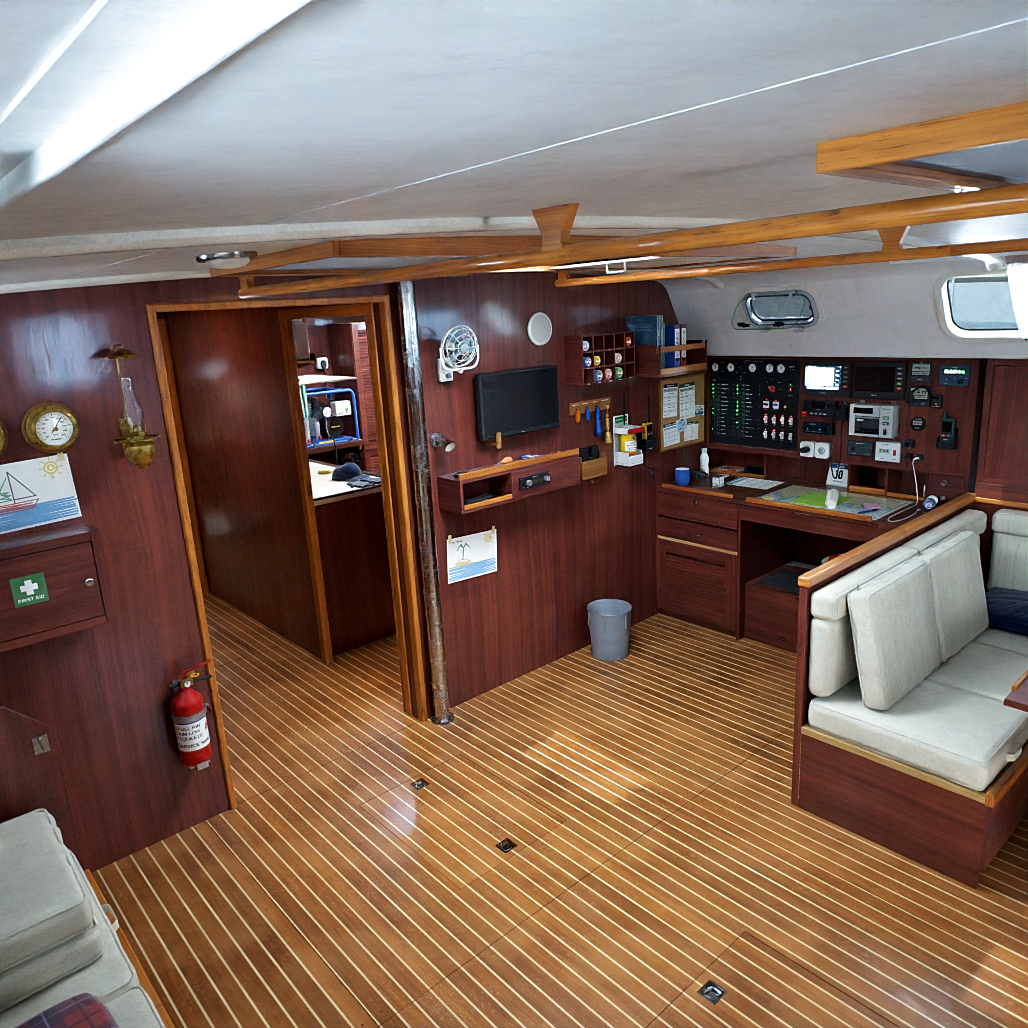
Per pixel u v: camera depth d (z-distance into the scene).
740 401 4.582
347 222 1.234
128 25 0.275
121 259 1.558
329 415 5.635
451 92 0.441
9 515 2.437
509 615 3.940
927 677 2.919
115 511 2.641
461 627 3.741
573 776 3.175
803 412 4.271
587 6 0.317
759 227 1.046
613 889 2.553
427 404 3.416
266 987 2.251
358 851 2.801
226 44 0.261
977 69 0.547
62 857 1.890
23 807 2.135
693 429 4.713
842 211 0.964
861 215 0.945
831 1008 2.088
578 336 3.824
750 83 0.513
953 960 2.214
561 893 2.548
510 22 0.326
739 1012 2.091
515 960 2.296
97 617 2.514
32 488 2.467
